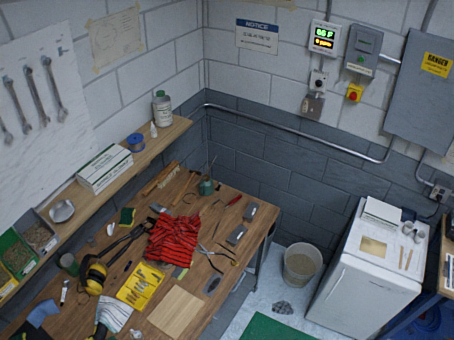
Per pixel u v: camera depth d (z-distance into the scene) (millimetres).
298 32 1333
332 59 1329
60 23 809
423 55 984
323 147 1669
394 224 1441
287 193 2040
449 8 903
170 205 1555
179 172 1734
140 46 1238
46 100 895
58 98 909
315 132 1639
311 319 1885
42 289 1168
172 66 1500
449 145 1131
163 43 1366
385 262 1342
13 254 889
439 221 1487
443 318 1621
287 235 2309
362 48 1141
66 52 887
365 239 1449
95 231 1419
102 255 1305
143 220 1480
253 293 2122
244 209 1540
